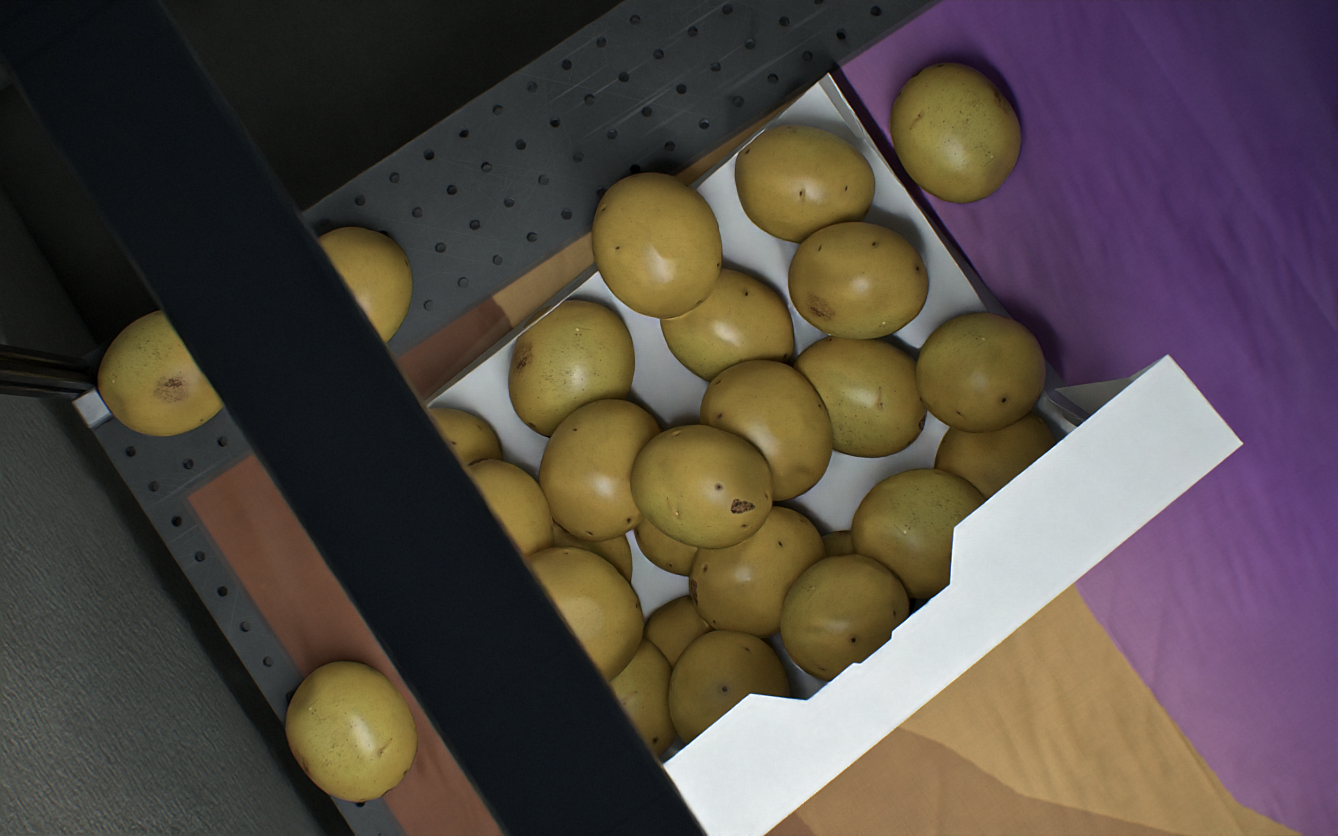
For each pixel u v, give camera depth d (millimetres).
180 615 2103
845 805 1638
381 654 1639
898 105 1599
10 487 1813
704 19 1647
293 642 1640
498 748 582
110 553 1992
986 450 1572
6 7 585
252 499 1641
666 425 1641
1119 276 1643
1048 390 1596
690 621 1581
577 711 582
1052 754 1638
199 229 584
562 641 582
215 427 1643
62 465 2010
